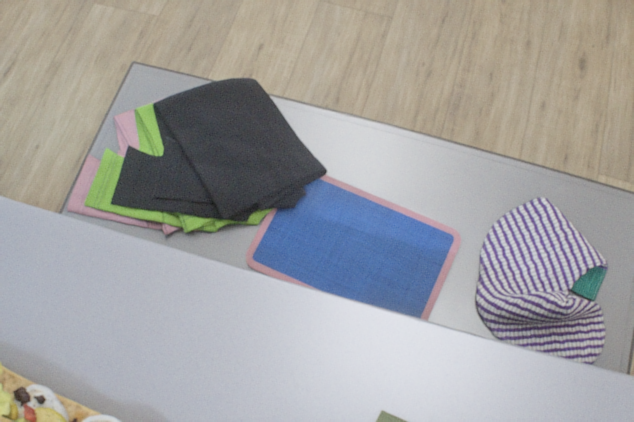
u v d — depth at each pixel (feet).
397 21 6.233
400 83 5.980
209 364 1.665
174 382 1.648
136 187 2.665
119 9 6.307
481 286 2.537
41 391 1.528
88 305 1.719
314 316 1.709
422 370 1.658
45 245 1.779
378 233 2.624
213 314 1.711
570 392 1.634
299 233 2.624
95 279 1.745
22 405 1.510
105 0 6.352
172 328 1.698
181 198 2.618
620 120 5.854
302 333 1.694
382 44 6.135
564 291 2.526
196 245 2.616
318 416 1.619
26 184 5.633
